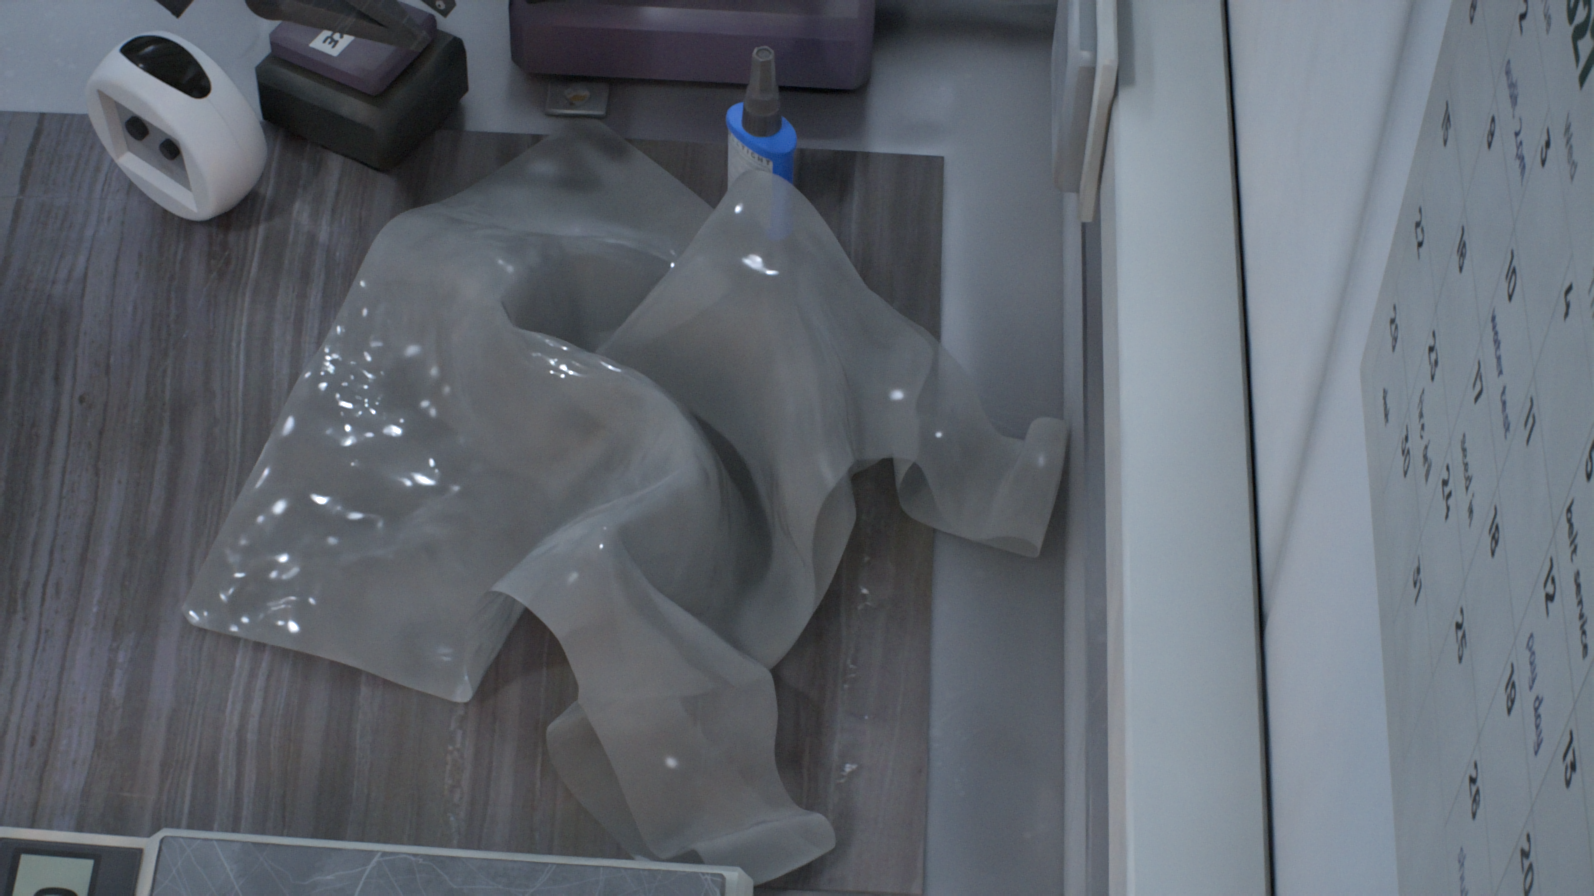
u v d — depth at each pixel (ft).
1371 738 2.492
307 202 4.829
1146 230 3.469
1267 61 3.351
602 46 4.941
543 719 4.237
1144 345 3.362
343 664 4.284
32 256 4.746
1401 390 2.372
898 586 4.395
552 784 4.171
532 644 4.315
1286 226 3.147
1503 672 1.951
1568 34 1.856
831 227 4.823
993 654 4.337
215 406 4.567
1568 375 1.819
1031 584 4.414
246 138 4.647
